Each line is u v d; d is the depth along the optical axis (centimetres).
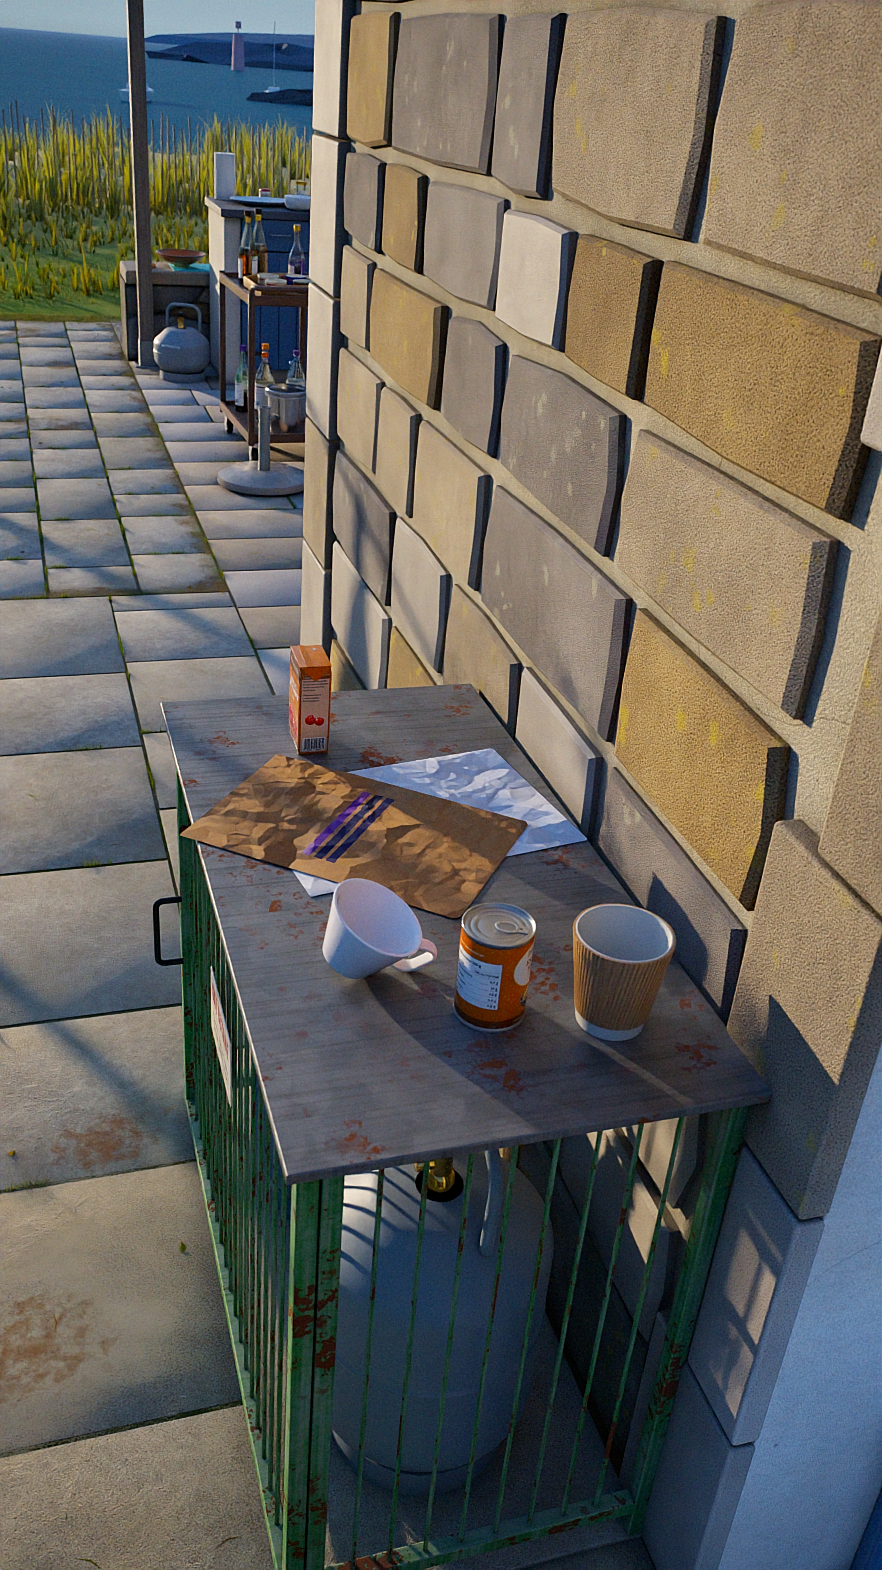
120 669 386.7
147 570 460.2
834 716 117.0
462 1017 132.8
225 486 548.6
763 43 116.2
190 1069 221.6
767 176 117.4
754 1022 129.5
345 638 290.8
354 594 279.4
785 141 114.2
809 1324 133.9
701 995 140.0
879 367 102.5
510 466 184.3
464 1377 155.0
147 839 305.9
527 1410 182.1
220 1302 194.9
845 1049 114.7
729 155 123.3
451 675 219.2
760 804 127.1
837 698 116.3
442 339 211.2
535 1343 163.4
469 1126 120.2
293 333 716.5
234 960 139.3
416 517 230.1
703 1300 145.2
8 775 327.2
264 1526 165.9
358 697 198.7
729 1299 139.3
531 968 142.0
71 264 1013.1
